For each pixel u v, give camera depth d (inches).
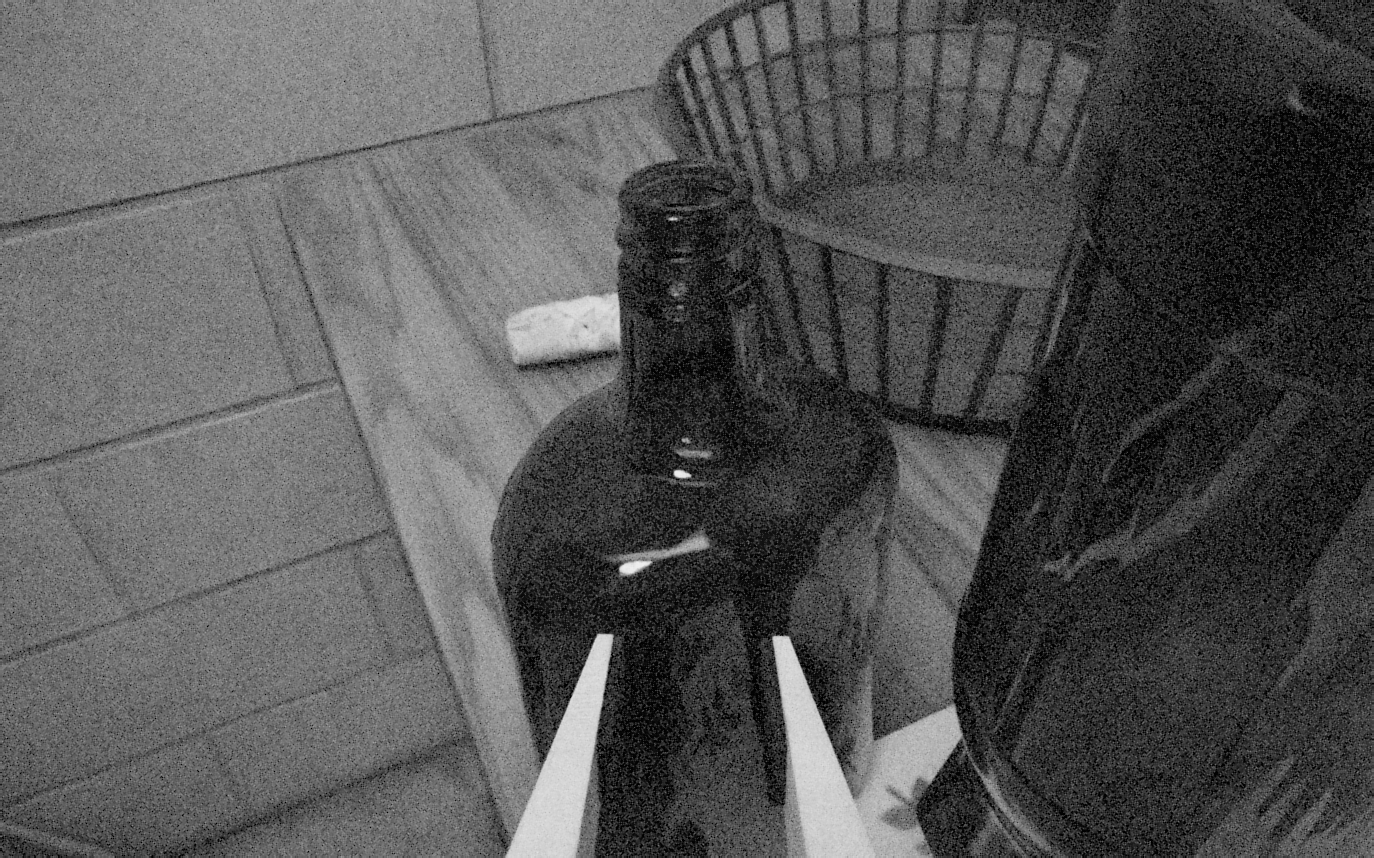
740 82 22.98
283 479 36.71
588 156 27.25
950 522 17.47
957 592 16.37
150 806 44.15
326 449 36.72
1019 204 24.82
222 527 36.85
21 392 30.72
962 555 16.93
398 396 20.17
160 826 45.21
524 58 31.08
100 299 30.04
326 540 39.29
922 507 17.73
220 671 41.09
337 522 38.98
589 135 28.13
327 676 43.93
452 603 16.40
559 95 32.29
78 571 35.39
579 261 23.57
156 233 29.57
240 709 42.89
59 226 28.34
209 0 26.56
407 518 17.77
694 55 33.45
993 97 29.38
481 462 18.76
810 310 21.81
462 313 22.17
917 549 17.04
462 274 23.27
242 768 45.19
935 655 15.50
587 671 6.93
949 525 17.42
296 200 25.84
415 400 20.07
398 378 20.58
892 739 14.30
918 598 16.29
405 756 49.71
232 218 30.24
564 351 20.37
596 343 20.39
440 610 16.30
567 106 32.63
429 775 49.77
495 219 24.99
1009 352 20.64
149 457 33.88
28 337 29.82
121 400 32.24
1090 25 32.26
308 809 48.60
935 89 25.03
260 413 34.66
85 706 39.20
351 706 45.78
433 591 16.58
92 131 27.25
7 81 25.74
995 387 19.85
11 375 30.28
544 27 30.76
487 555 17.12
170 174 28.75
